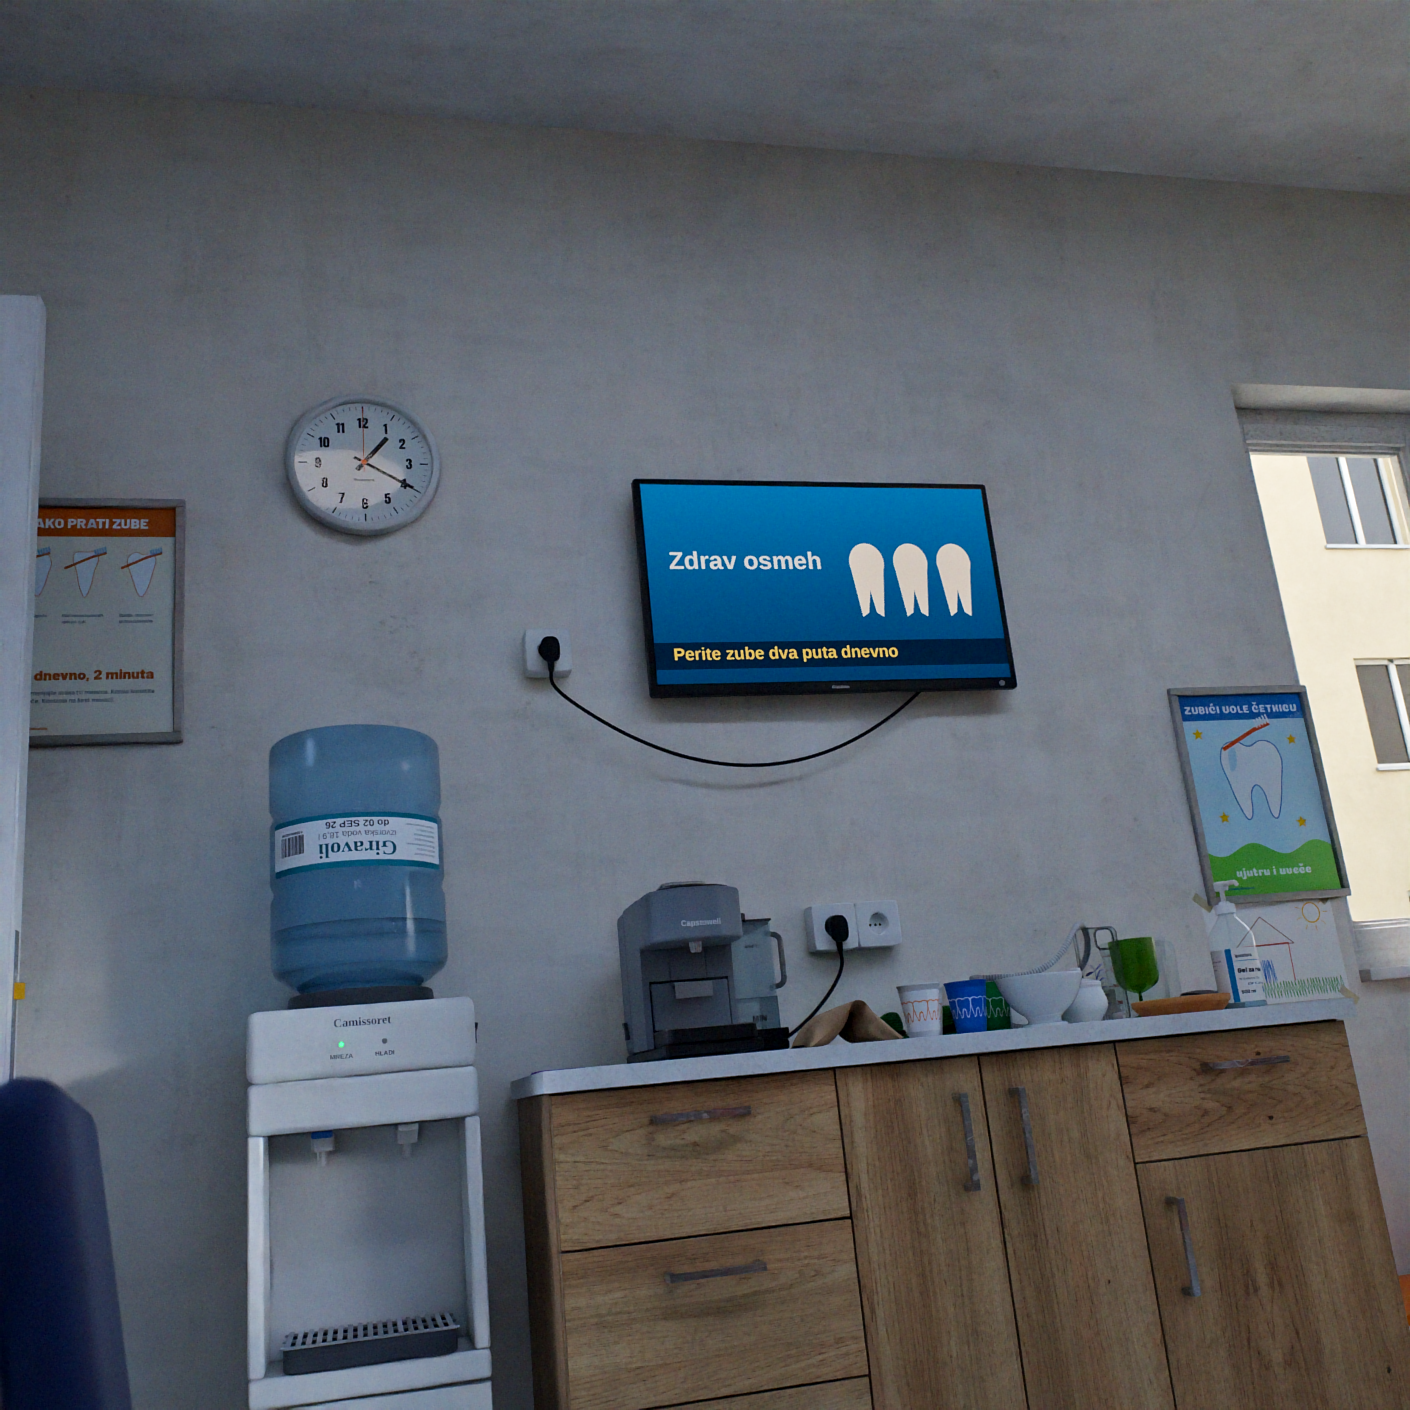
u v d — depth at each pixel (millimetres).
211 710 2413
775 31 2725
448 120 2874
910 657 2693
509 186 2862
